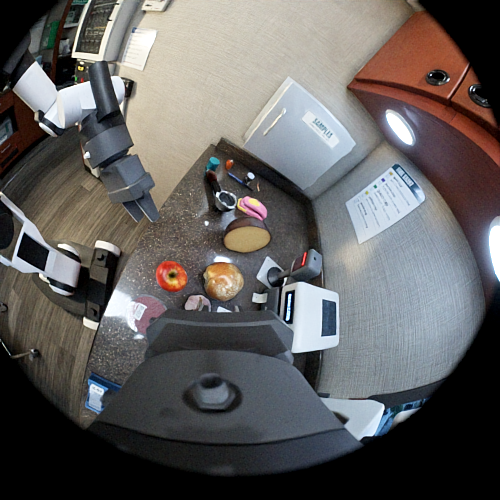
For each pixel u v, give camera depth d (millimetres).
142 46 356
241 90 504
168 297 281
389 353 129
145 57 401
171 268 272
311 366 278
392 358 110
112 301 209
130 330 195
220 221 475
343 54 292
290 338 90
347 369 192
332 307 305
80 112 122
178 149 754
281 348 60
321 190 753
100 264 663
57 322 333
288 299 302
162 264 274
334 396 140
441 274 117
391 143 404
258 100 522
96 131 146
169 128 672
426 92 74
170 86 517
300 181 622
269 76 443
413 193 284
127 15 189
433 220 193
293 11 218
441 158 115
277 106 435
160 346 55
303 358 314
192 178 512
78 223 814
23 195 464
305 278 349
